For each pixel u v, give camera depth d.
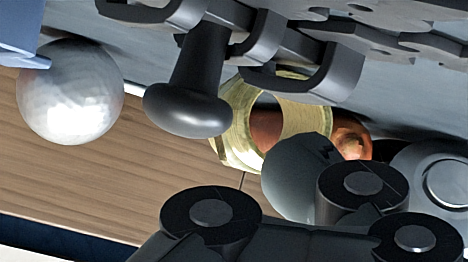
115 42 0.439
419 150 0.446
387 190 0.199
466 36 0.250
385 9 0.223
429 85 0.333
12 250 0.575
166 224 0.160
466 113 0.370
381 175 0.203
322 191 0.199
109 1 0.253
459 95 0.337
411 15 0.222
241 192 0.167
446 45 0.252
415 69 0.312
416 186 0.433
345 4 0.229
